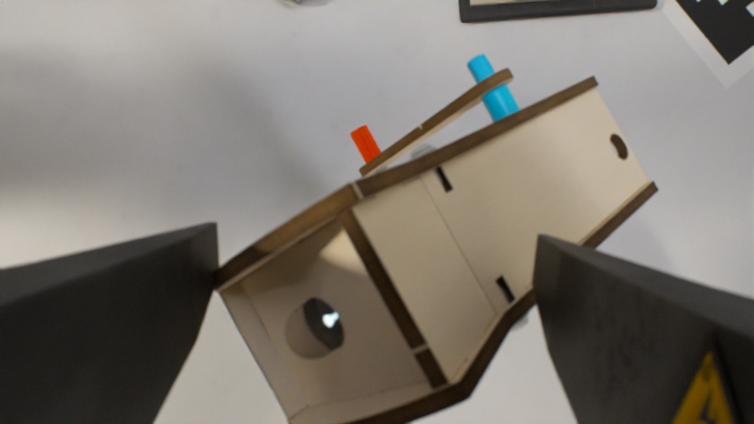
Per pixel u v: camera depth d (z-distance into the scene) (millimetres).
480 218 117
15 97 381
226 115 382
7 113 380
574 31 387
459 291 102
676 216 382
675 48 388
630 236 381
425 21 386
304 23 385
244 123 382
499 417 375
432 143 383
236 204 379
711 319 62
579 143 148
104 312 75
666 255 381
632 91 386
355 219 86
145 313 84
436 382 87
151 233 378
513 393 375
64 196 378
